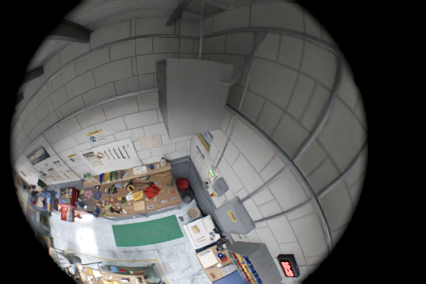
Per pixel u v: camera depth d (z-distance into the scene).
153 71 0.781
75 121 0.674
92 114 0.760
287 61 0.193
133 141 1.241
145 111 1.042
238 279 0.420
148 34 0.495
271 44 0.209
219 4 0.192
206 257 0.825
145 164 1.556
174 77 0.322
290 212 0.271
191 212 2.024
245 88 0.465
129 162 1.417
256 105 0.455
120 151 1.185
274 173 0.418
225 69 0.355
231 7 0.197
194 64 0.308
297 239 0.162
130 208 1.342
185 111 0.444
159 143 1.439
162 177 1.856
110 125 0.953
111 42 0.401
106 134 0.995
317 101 0.144
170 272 0.939
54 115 0.435
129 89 0.805
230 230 0.752
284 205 0.335
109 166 1.298
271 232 0.380
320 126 0.149
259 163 0.518
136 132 1.172
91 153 1.001
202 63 0.312
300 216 0.214
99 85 0.623
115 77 0.659
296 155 0.274
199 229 1.245
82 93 0.562
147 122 1.145
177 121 0.466
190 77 0.342
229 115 0.691
